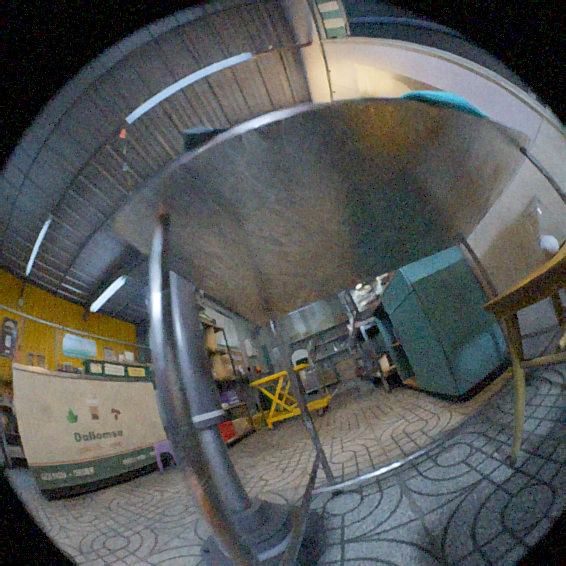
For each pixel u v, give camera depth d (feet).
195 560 0.745
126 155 3.736
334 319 20.467
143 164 4.474
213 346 8.080
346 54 1.531
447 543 0.430
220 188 0.737
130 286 9.650
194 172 0.609
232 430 6.445
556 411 0.578
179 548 0.891
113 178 4.162
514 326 0.793
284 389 13.595
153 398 5.331
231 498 1.161
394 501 1.222
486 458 0.986
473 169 0.892
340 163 0.798
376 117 0.554
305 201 0.990
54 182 2.217
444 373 2.653
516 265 1.702
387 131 0.632
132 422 4.084
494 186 1.097
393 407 4.244
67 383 2.532
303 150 0.685
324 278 1.989
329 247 1.501
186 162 0.551
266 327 22.970
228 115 4.229
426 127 0.589
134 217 0.643
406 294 3.183
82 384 2.991
